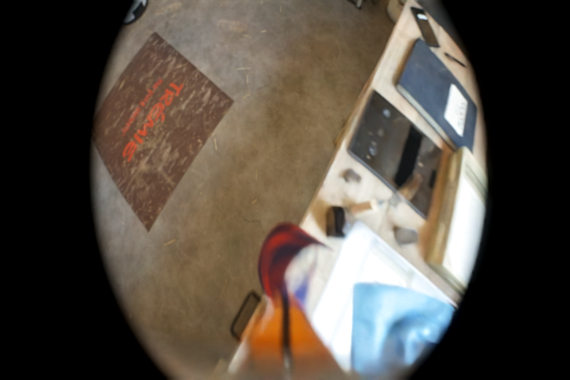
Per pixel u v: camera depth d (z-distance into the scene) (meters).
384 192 0.422
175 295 0.975
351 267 0.377
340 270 0.374
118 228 1.020
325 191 0.411
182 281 0.996
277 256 0.169
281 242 0.210
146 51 1.328
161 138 1.176
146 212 1.061
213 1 1.493
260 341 0.074
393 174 0.421
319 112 1.312
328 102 1.337
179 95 1.257
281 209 1.137
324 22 1.521
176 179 1.124
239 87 1.308
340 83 1.384
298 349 0.071
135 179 1.099
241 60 1.363
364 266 0.380
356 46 1.488
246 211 1.118
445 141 0.468
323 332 0.345
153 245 1.024
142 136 1.168
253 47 1.399
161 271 0.996
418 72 0.491
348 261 0.380
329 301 0.360
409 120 0.460
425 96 0.473
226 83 1.308
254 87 1.317
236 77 1.325
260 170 1.182
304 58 1.411
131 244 1.009
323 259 0.378
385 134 0.443
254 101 1.291
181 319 0.948
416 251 0.396
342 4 1.599
